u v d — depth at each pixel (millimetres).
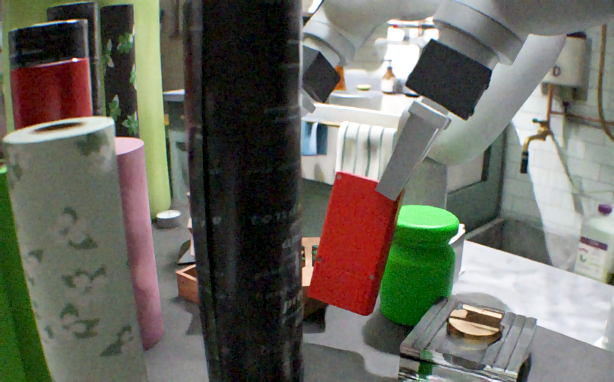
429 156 719
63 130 236
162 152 832
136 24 690
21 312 308
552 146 2135
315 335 539
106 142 245
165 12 3527
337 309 589
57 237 240
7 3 622
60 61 301
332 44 653
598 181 2050
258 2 251
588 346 524
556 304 805
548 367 490
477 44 400
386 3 611
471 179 2152
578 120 2021
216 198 295
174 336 529
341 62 700
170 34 3563
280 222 310
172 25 3526
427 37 2334
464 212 2145
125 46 555
